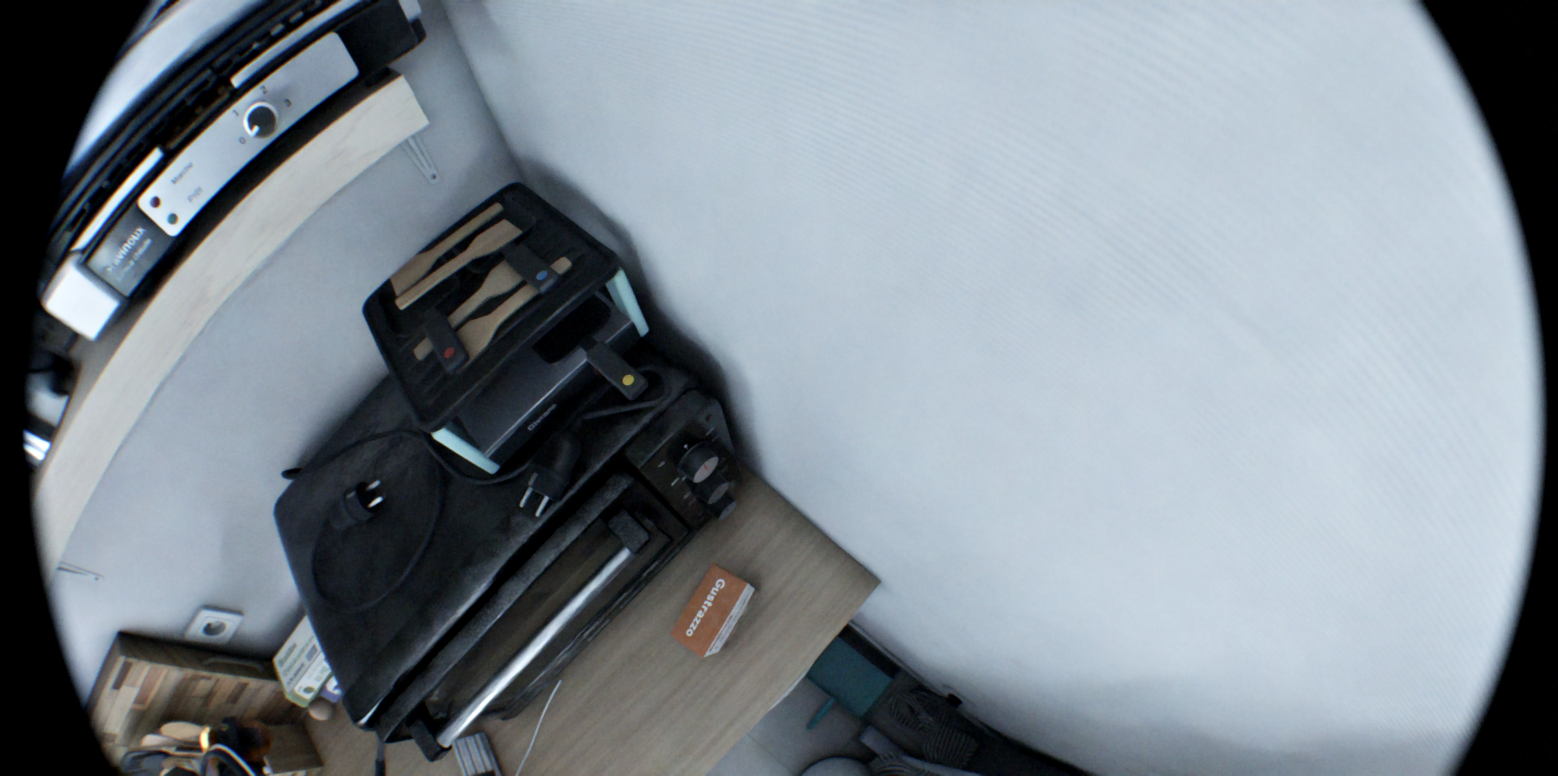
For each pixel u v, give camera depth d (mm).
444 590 346
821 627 642
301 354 372
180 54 73
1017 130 111
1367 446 77
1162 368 127
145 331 120
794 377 356
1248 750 217
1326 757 146
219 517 342
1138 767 448
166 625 289
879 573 639
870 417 313
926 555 437
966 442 250
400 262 426
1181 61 66
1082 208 113
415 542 366
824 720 1337
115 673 193
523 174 478
